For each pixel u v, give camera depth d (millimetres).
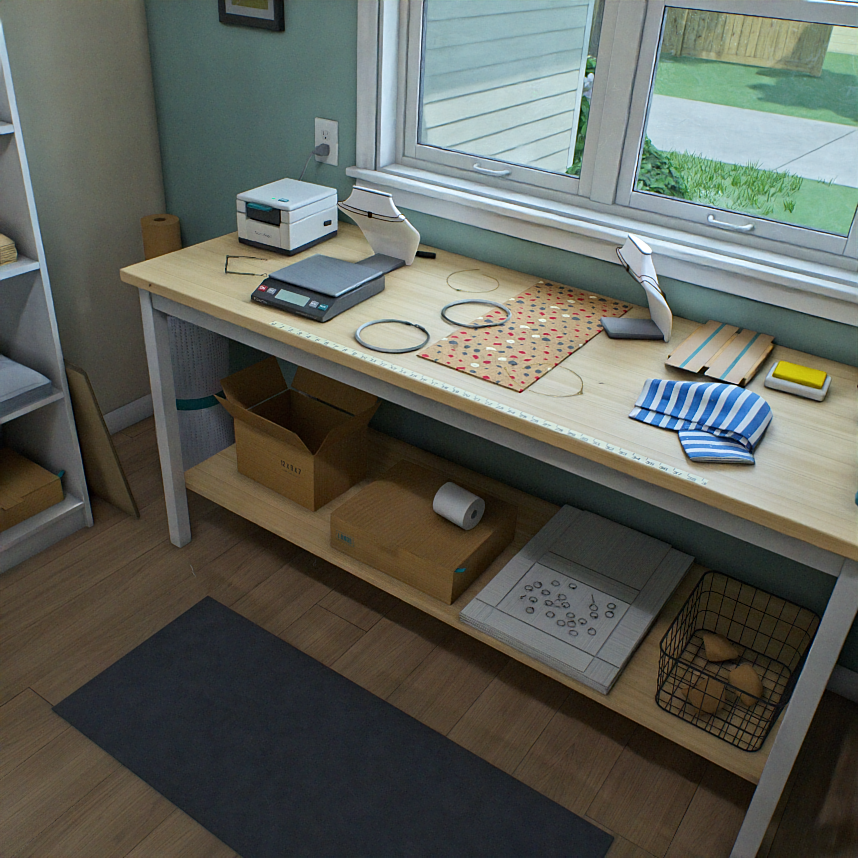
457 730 2077
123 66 2677
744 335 1950
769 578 2233
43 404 2368
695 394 1641
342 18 2284
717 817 1913
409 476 2407
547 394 1707
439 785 1938
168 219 2858
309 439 2672
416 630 2356
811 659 1512
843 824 1916
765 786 1686
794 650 2062
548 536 2344
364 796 1904
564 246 2169
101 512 2724
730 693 1935
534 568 2222
